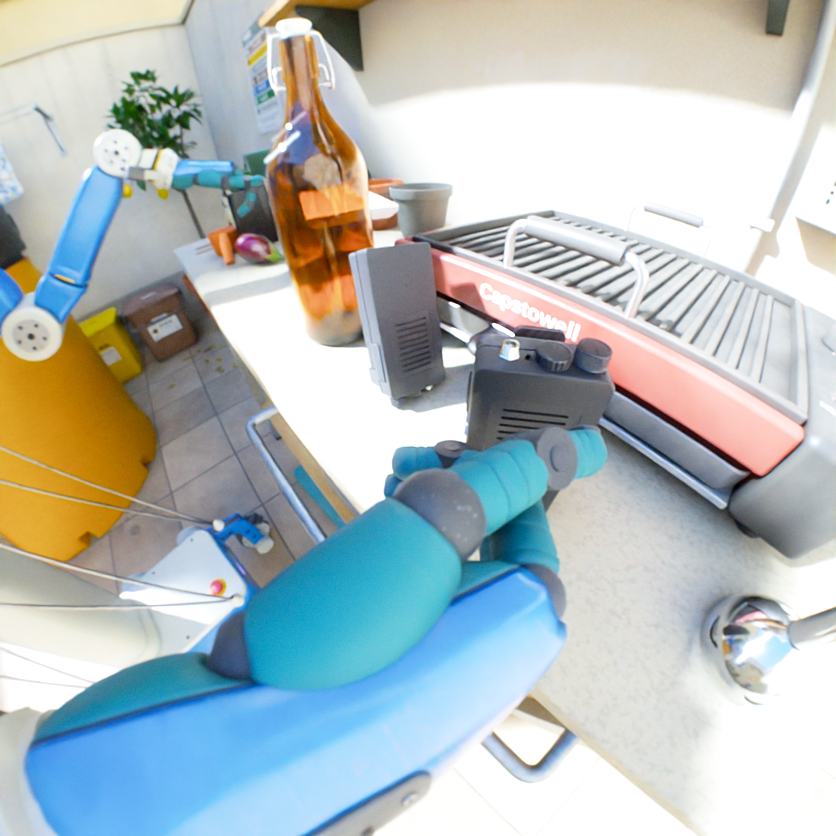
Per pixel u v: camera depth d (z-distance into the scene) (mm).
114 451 1055
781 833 51
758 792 70
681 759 92
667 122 300
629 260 158
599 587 159
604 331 180
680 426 203
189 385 1676
